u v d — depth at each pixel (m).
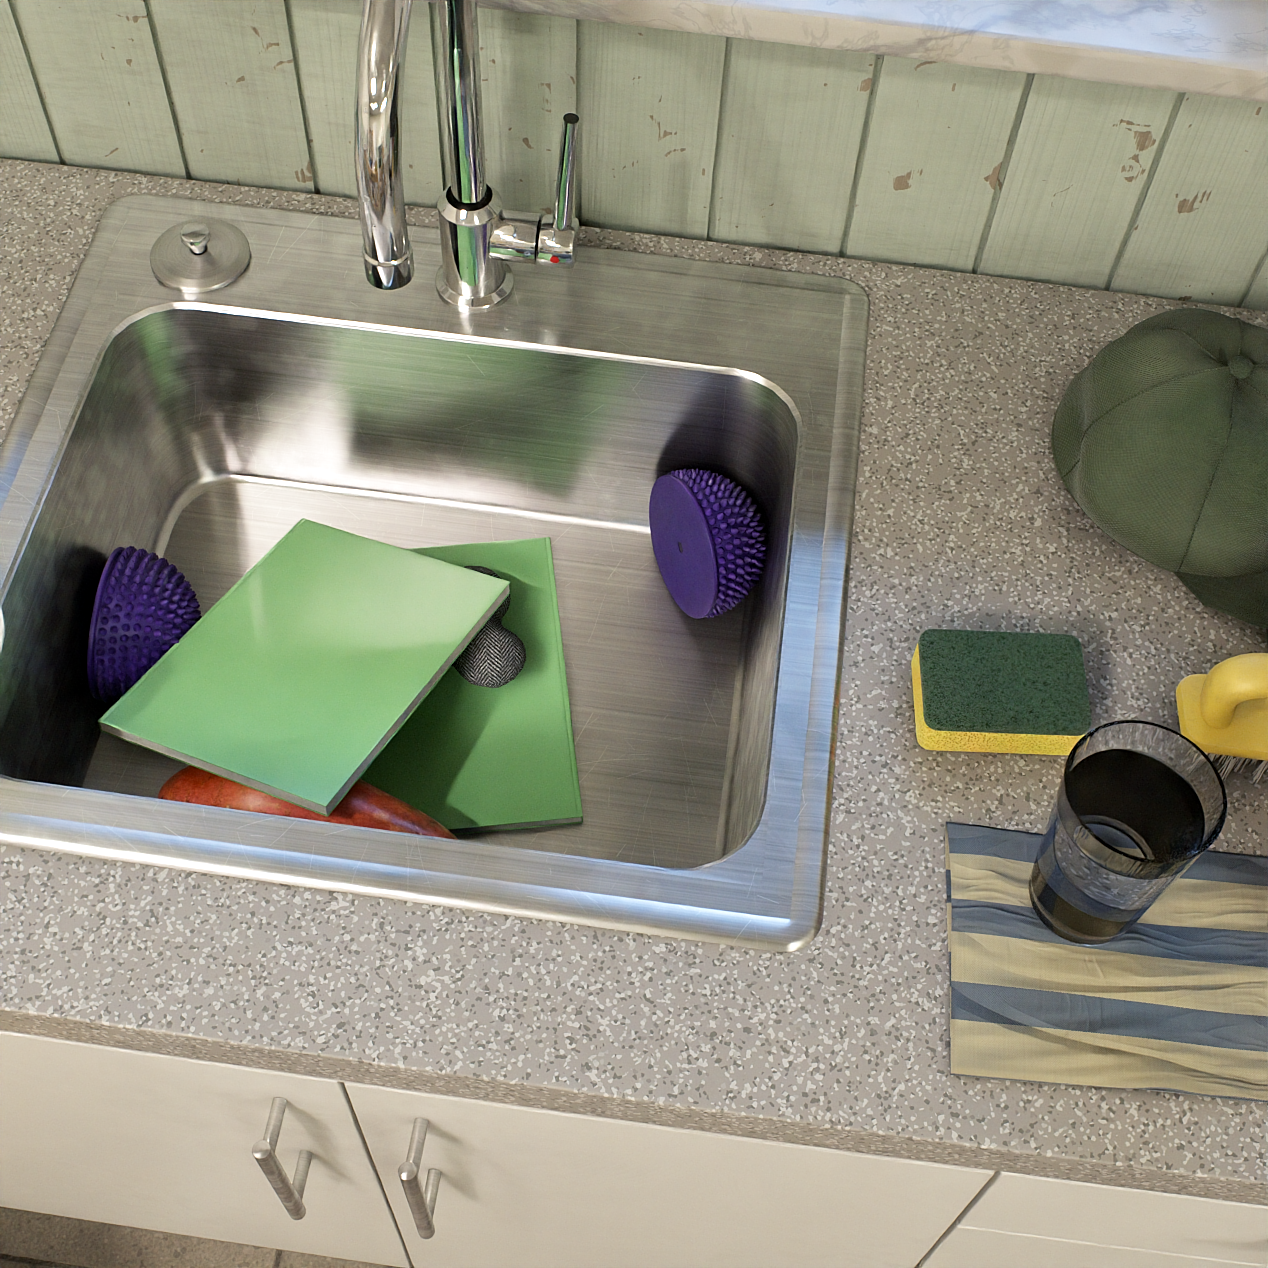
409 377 1.155
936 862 0.927
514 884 0.906
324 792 1.000
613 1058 0.859
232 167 1.197
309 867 0.905
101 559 1.128
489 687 1.137
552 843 1.108
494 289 1.129
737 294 1.151
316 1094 1.060
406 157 1.169
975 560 1.040
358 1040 0.858
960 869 0.920
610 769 1.140
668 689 1.177
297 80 1.125
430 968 0.881
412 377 1.155
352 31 1.083
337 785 1.005
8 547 1.012
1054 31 0.976
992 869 0.922
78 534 1.089
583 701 1.168
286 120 1.154
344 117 1.145
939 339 1.139
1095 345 1.143
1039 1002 0.882
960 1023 0.873
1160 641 1.013
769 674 1.015
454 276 1.115
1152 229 1.138
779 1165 1.062
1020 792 0.953
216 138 1.175
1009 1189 1.044
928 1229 1.151
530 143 1.144
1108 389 1.027
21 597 1.017
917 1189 1.069
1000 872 0.921
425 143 1.156
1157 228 1.136
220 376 1.178
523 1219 1.279
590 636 1.198
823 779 0.948
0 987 0.865
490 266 1.108
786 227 1.179
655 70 1.079
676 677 1.182
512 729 1.143
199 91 1.141
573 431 1.178
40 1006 0.860
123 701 1.059
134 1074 1.077
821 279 1.160
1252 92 0.978
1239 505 0.994
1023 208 1.137
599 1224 1.261
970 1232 1.144
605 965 0.886
